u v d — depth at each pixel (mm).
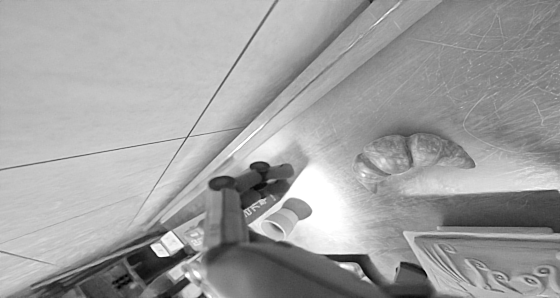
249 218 342
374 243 338
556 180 192
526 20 164
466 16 180
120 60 109
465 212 245
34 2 71
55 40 85
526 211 213
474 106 202
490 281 178
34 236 296
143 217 688
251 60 171
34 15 74
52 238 354
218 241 79
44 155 147
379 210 307
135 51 108
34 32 79
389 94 237
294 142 341
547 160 190
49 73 96
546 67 168
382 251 336
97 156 185
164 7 95
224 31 127
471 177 227
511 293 170
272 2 125
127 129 170
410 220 287
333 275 62
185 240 387
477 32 180
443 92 210
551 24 158
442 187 247
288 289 55
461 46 189
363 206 320
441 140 211
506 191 215
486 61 185
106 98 128
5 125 109
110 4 83
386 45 220
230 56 152
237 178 115
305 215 401
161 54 119
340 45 176
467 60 191
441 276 205
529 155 195
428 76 211
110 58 105
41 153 143
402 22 180
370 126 264
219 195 103
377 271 360
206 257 73
